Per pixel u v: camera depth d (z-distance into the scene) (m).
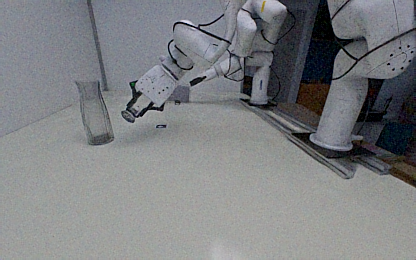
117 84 1.446
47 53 0.817
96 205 0.346
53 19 0.863
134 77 1.449
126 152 0.539
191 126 0.770
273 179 0.449
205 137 0.669
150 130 0.707
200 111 0.995
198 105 1.120
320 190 0.418
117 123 0.762
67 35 0.968
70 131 0.662
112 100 1.136
